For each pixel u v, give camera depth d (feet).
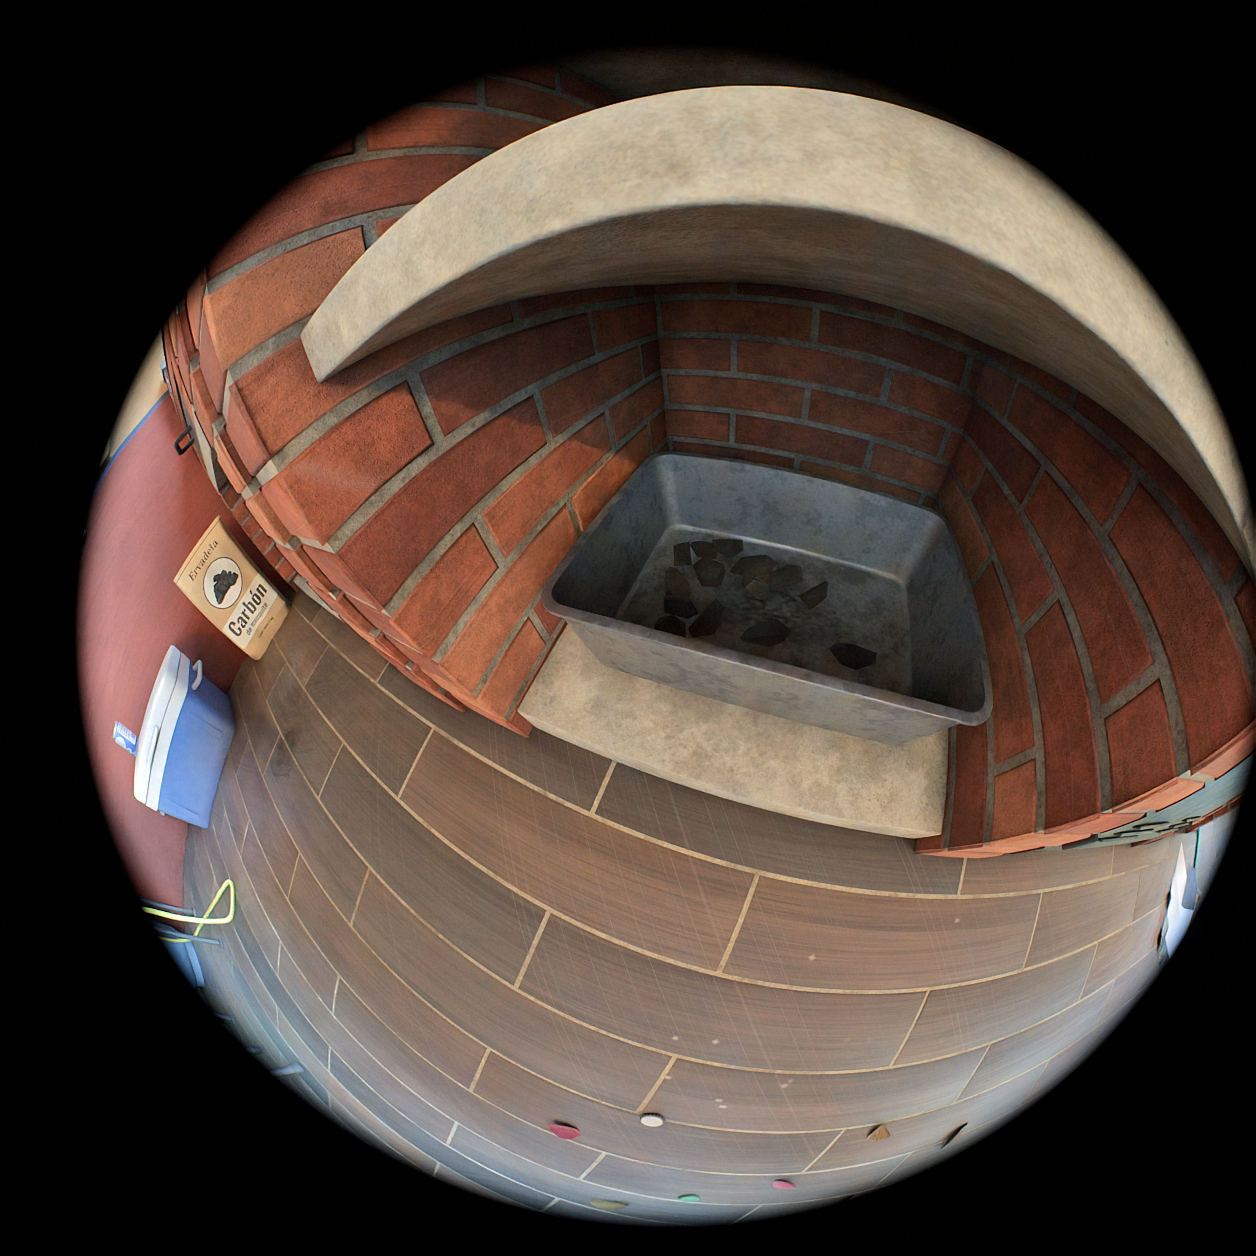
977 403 0.972
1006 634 0.819
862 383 1.263
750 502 1.535
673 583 1.483
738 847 1.098
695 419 1.809
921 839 0.956
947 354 0.905
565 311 0.804
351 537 0.509
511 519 0.995
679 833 1.147
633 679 1.311
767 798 1.022
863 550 1.478
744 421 1.717
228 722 1.278
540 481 1.065
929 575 1.225
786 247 0.211
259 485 0.385
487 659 1.051
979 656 0.779
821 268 0.322
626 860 1.095
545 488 1.102
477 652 0.998
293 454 0.308
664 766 1.113
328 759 1.304
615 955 0.873
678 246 0.243
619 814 1.200
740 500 1.546
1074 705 0.438
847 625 1.364
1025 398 0.592
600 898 1.009
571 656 1.388
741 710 1.208
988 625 0.944
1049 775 0.461
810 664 1.275
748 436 1.789
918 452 1.418
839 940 0.828
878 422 1.395
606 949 0.888
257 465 0.278
